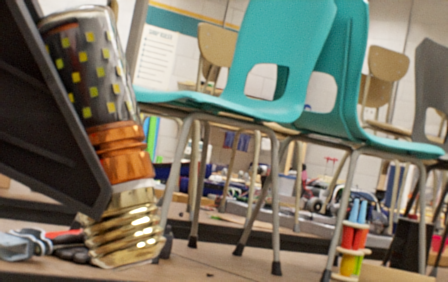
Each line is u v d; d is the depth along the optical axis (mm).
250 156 11254
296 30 2872
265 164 11125
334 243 2790
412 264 3136
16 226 2680
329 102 11399
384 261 3255
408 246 3119
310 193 6616
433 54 3388
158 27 10247
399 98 10704
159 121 10316
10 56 343
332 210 4641
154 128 10183
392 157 2939
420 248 3027
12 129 341
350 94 2821
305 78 2771
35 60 330
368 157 10890
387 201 8257
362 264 2864
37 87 337
